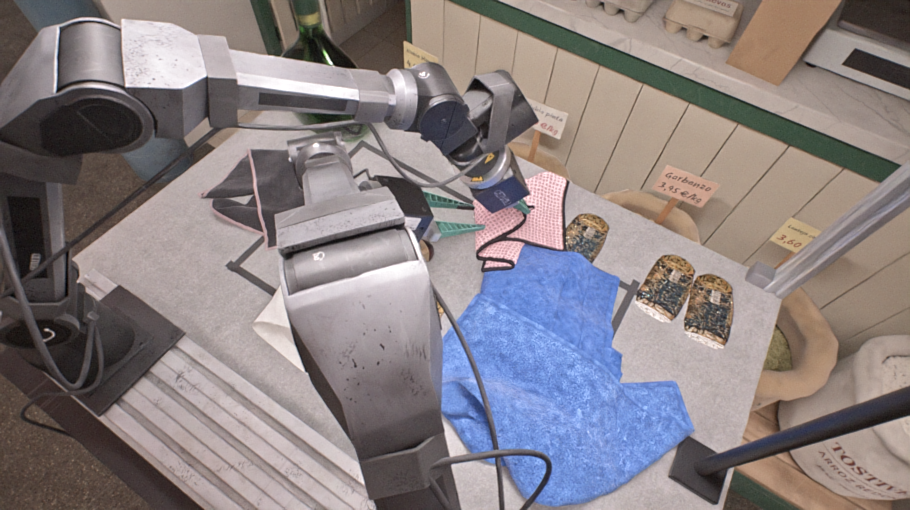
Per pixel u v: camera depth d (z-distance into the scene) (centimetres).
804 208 119.5
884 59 96.9
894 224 110.1
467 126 49.2
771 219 126.8
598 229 79.0
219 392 58.2
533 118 51.5
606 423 61.1
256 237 75.1
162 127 34.9
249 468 53.9
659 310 71.5
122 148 35.0
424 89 45.1
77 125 32.3
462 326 67.4
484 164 55.0
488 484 57.9
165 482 56.5
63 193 189.9
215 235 74.9
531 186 80.1
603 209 81.7
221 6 182.9
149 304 68.1
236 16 190.4
